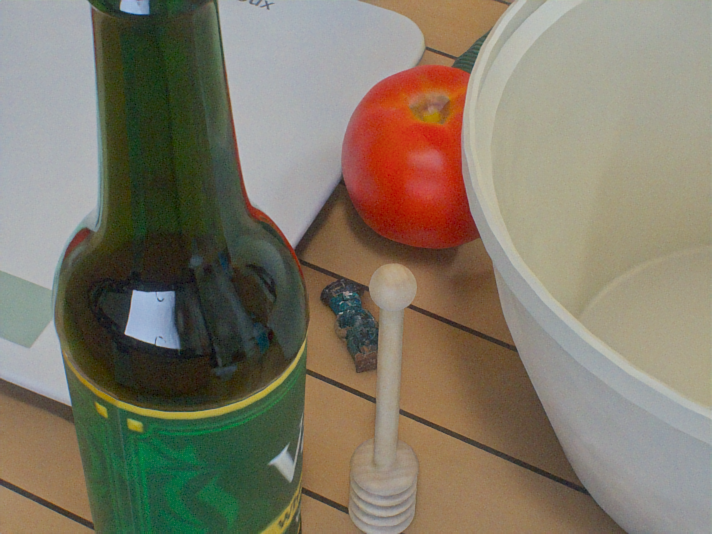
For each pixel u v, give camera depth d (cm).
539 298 39.9
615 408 41.0
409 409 52.5
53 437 51.4
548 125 51.0
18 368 50.8
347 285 55.2
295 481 44.1
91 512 45.2
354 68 60.9
